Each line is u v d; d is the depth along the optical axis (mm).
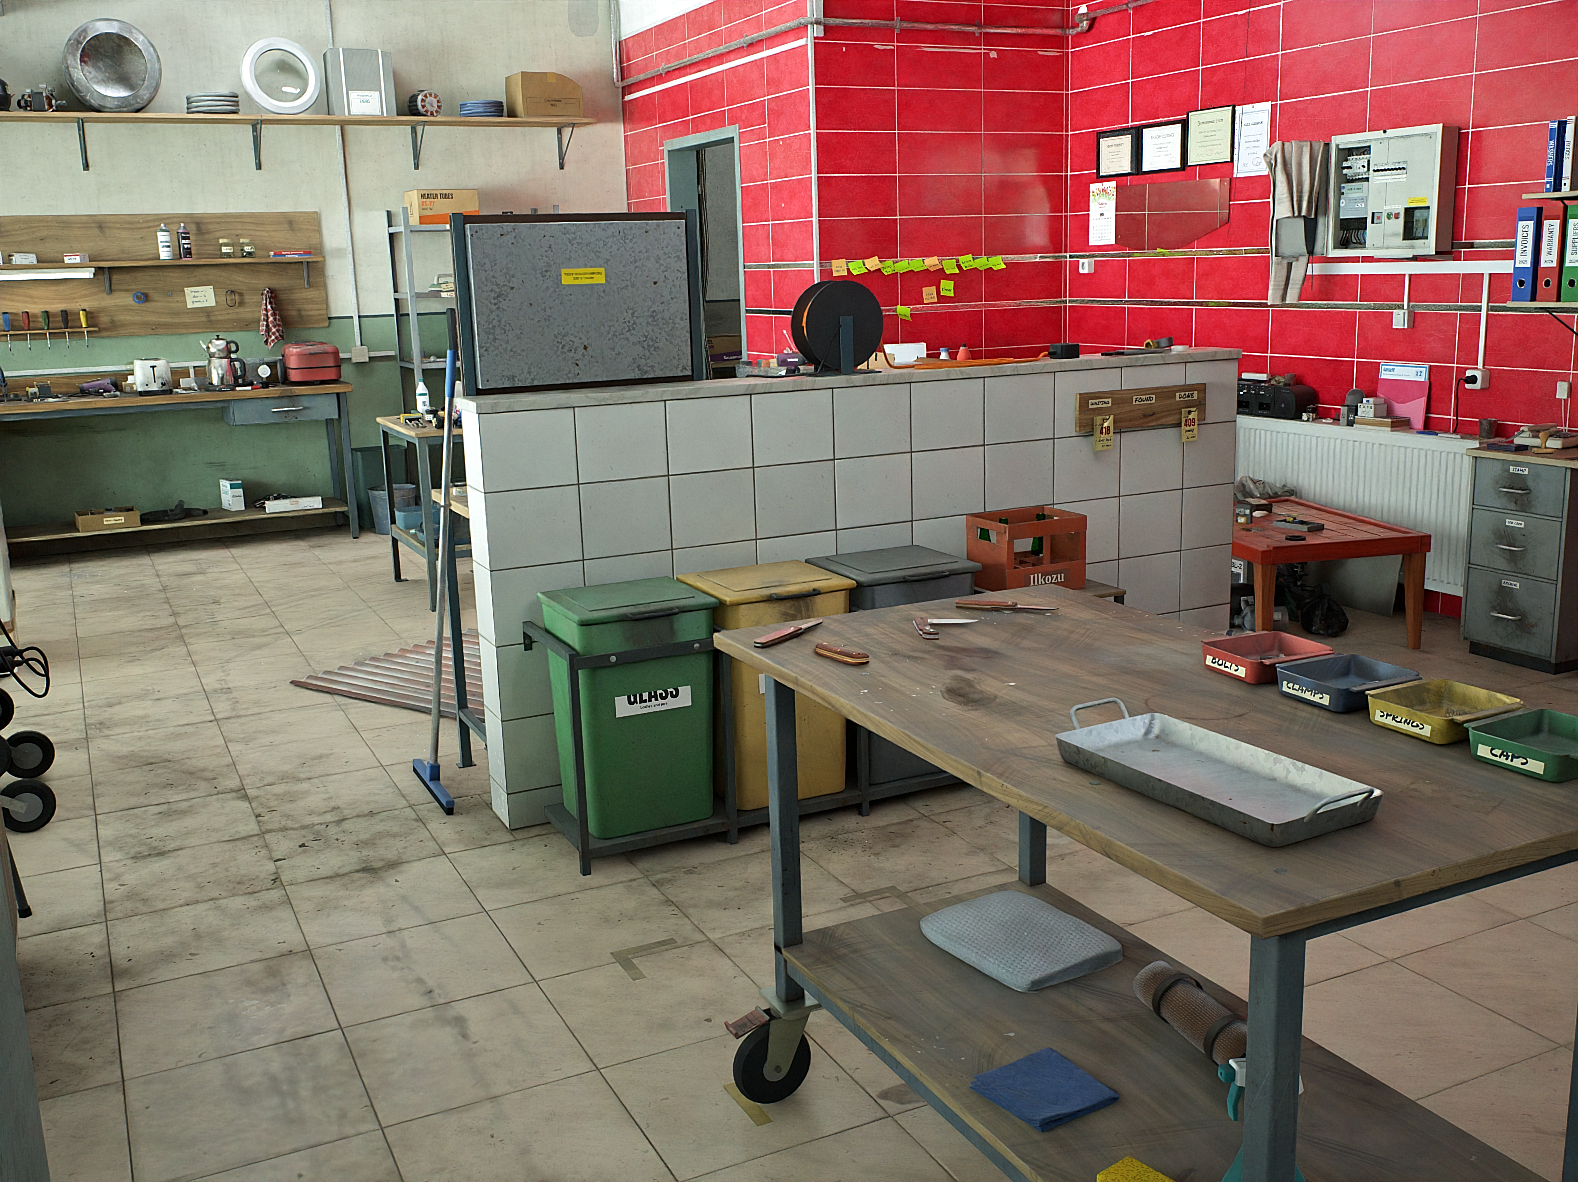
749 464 4136
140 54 8084
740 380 4181
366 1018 3029
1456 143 5673
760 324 7927
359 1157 2553
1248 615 5752
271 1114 2692
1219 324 6955
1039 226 7801
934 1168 2470
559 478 3902
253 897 3638
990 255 7702
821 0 7021
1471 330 5729
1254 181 6646
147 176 8250
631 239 4025
